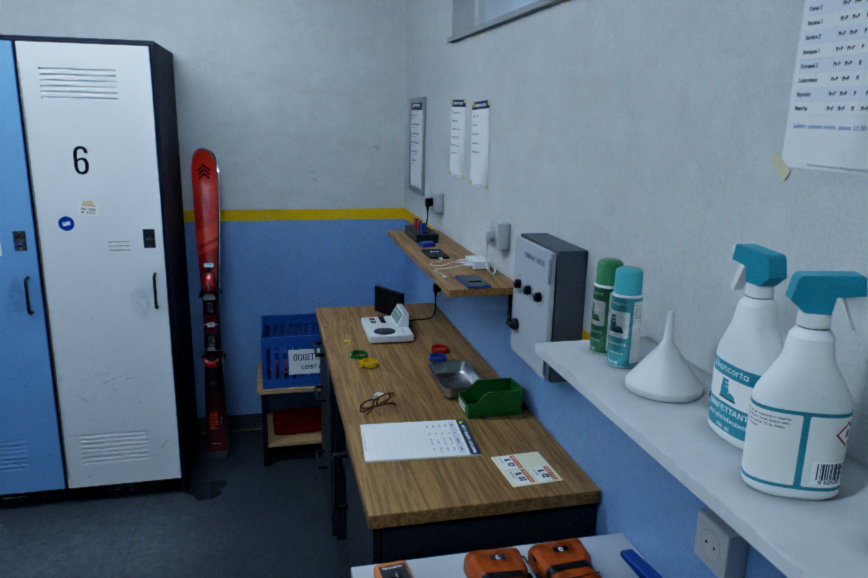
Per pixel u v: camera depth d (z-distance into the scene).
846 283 0.749
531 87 1.955
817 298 0.759
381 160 3.758
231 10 3.412
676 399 1.065
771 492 0.806
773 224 1.035
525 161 2.022
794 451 0.786
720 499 0.798
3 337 2.927
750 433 0.812
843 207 0.908
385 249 3.881
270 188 3.658
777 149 1.021
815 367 0.763
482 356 2.515
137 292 3.009
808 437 0.779
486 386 2.092
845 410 0.770
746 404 0.902
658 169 1.335
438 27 2.965
